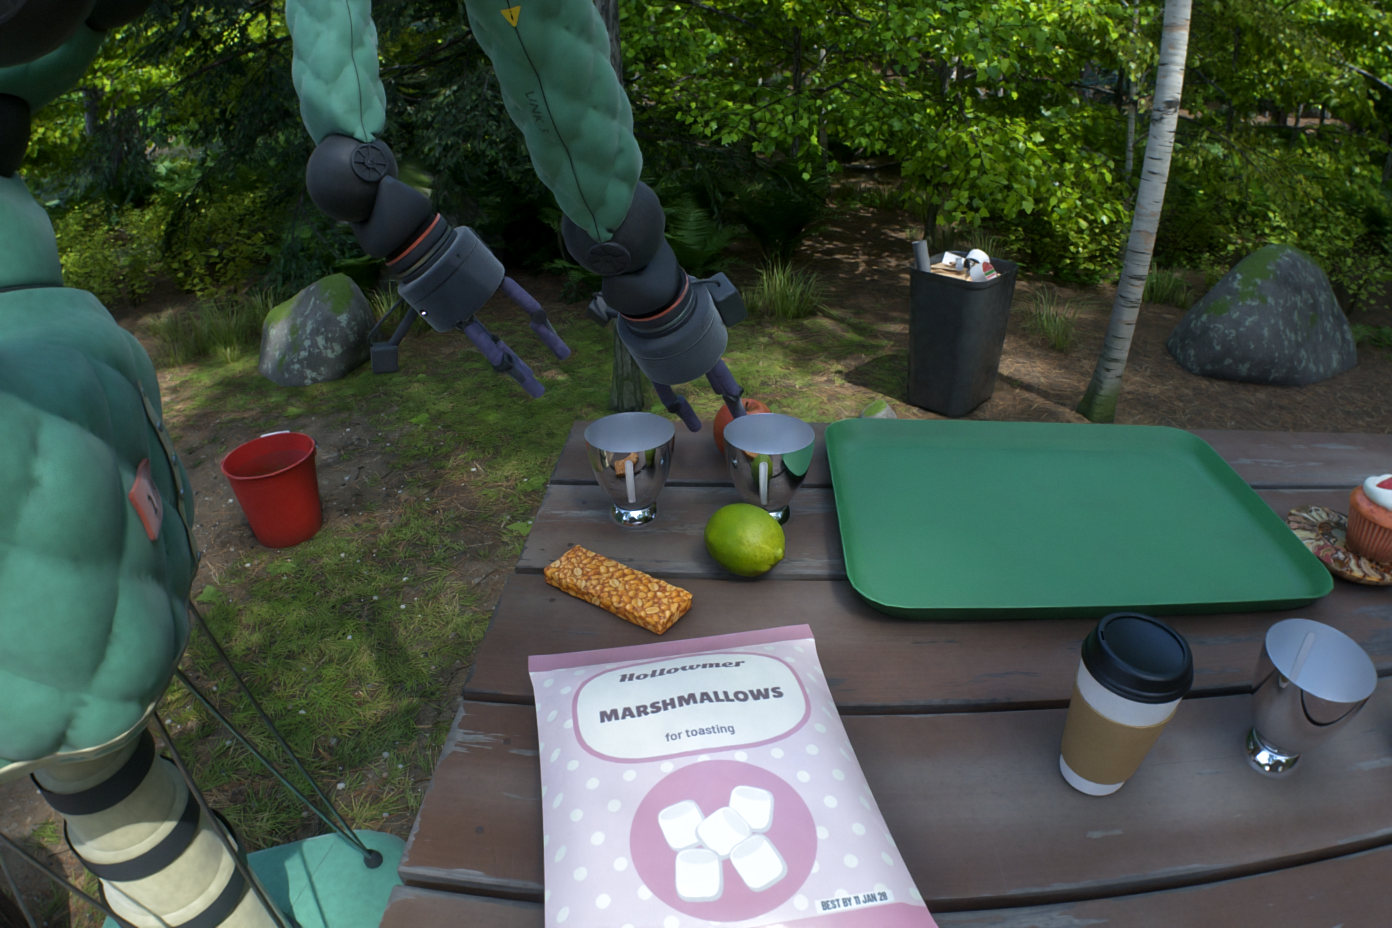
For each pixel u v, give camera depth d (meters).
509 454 2.440
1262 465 0.754
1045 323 3.413
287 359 3.043
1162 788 0.406
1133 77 3.238
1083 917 0.339
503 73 0.420
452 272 0.620
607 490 0.675
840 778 0.377
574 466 0.797
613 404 2.699
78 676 0.406
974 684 0.503
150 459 0.536
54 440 0.389
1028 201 3.066
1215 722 0.446
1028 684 0.499
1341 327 3.026
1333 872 0.327
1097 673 0.374
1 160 0.497
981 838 0.393
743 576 0.631
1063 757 0.418
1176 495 0.703
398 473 2.348
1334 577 0.567
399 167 3.978
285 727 1.409
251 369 3.251
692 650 0.503
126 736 0.443
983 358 2.537
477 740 0.473
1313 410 2.613
